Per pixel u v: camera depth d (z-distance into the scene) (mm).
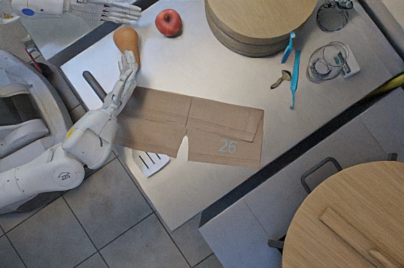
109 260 1928
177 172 1171
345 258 1084
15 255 1931
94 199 1955
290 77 1168
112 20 1150
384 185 1103
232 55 1204
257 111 1181
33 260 1928
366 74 1198
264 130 1182
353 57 1117
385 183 1103
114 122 1014
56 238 1938
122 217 1947
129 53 1060
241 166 1170
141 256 1930
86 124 979
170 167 1172
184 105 1184
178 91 1193
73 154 981
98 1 1074
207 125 1179
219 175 1170
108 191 1959
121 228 1942
